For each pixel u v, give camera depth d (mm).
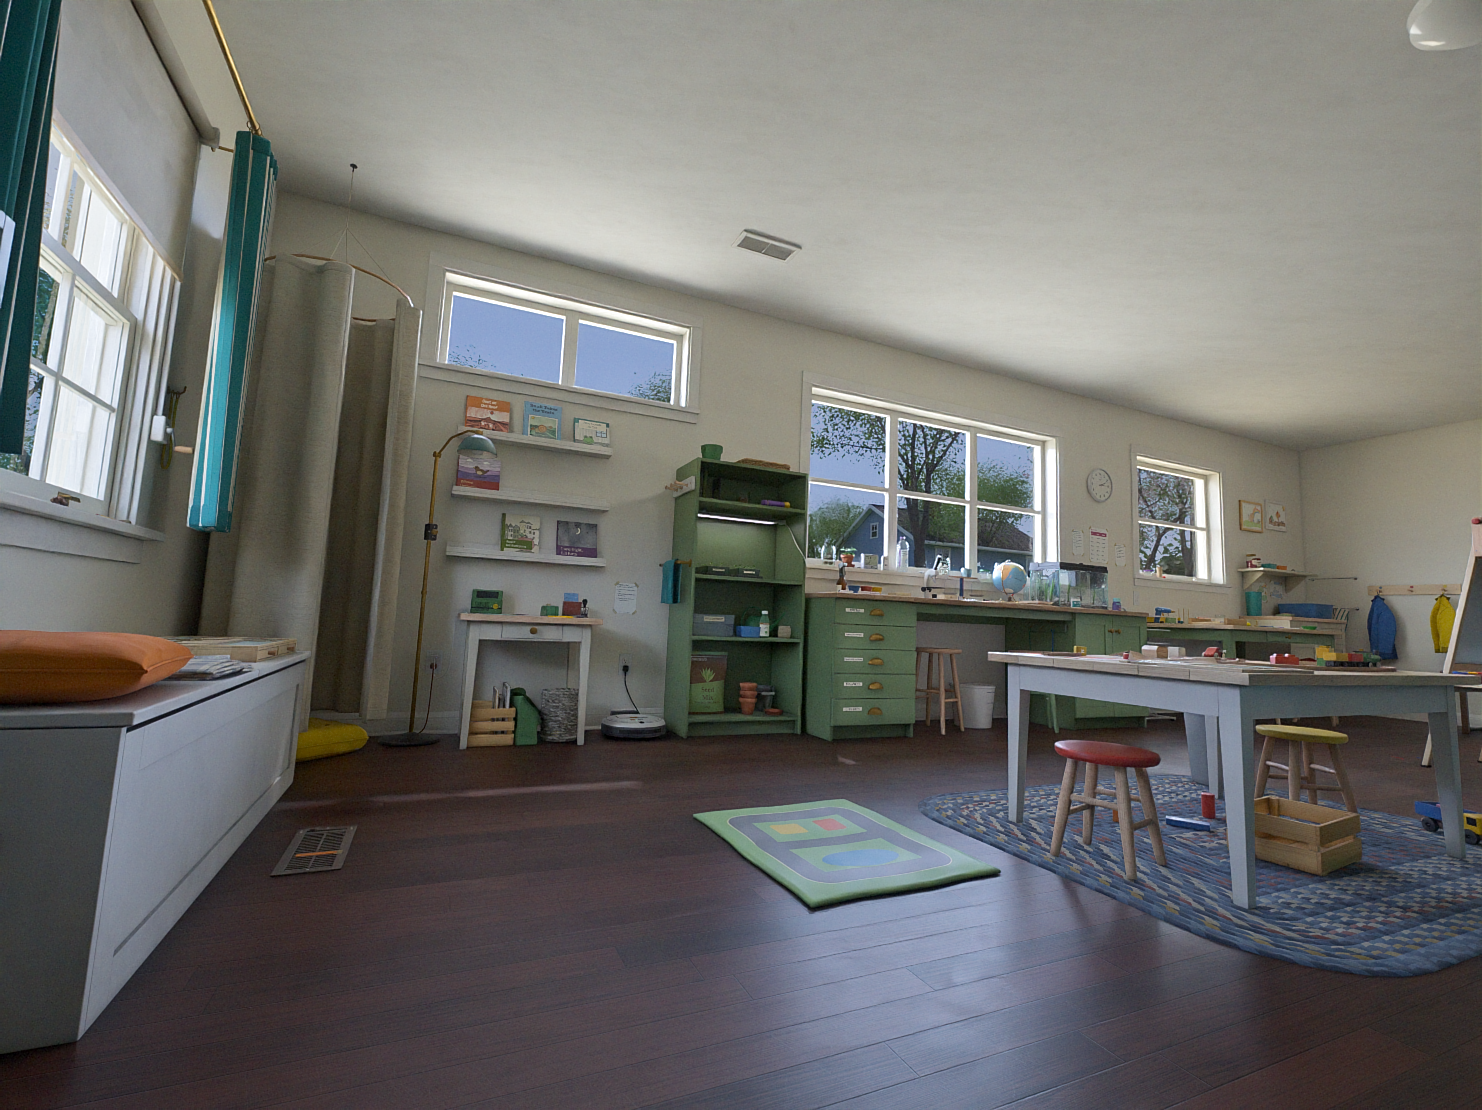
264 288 2673
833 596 3616
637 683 3717
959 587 4630
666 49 2305
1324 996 1173
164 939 1198
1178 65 2281
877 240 3392
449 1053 924
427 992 1068
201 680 1364
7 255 888
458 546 3376
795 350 4335
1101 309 4010
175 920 1256
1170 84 2361
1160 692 1753
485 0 2149
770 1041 981
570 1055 931
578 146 2802
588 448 3604
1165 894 1600
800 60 2327
